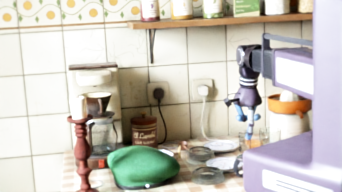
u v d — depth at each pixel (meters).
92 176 1.681
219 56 2.024
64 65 1.935
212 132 2.074
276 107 1.885
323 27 0.861
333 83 0.863
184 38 1.990
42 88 1.937
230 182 1.567
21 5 1.874
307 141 1.082
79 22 1.917
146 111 2.015
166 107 2.026
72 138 1.989
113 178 1.619
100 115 1.759
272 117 1.931
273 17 1.822
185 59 2.004
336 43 0.847
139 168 1.516
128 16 1.941
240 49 1.617
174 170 1.563
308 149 1.027
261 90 2.076
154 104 2.016
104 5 1.920
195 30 1.991
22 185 1.989
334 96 0.865
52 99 1.950
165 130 1.993
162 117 1.996
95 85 1.716
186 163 1.764
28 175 1.986
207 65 2.023
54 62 1.927
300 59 1.195
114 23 1.938
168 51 1.989
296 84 1.223
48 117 1.959
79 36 1.926
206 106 2.051
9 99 1.925
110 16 1.931
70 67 1.819
